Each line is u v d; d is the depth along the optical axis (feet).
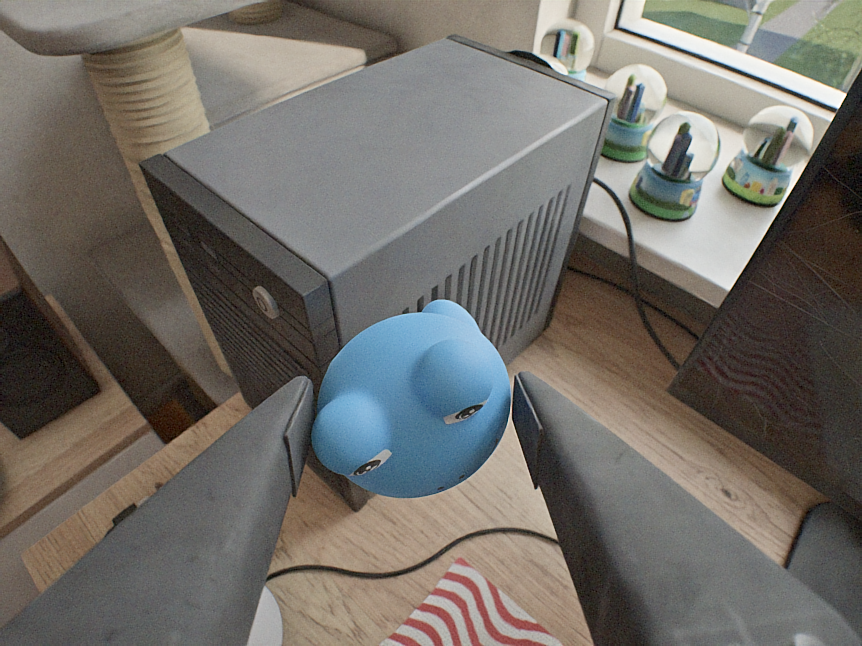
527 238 1.173
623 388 1.619
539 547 1.290
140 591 0.262
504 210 1.008
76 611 0.246
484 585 1.224
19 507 2.068
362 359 0.515
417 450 0.491
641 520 0.321
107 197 2.981
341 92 1.076
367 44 2.415
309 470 1.405
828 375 0.857
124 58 1.274
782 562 1.268
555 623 1.173
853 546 1.254
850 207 0.691
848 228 0.709
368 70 1.153
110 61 1.271
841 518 1.306
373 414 0.479
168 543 0.299
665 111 2.030
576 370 1.659
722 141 1.895
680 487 0.355
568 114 1.048
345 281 0.741
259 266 0.735
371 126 0.983
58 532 1.249
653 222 1.535
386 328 0.537
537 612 1.188
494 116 1.027
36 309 1.992
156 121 1.425
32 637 0.228
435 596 1.204
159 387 4.126
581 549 0.338
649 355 1.709
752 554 0.288
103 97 1.366
